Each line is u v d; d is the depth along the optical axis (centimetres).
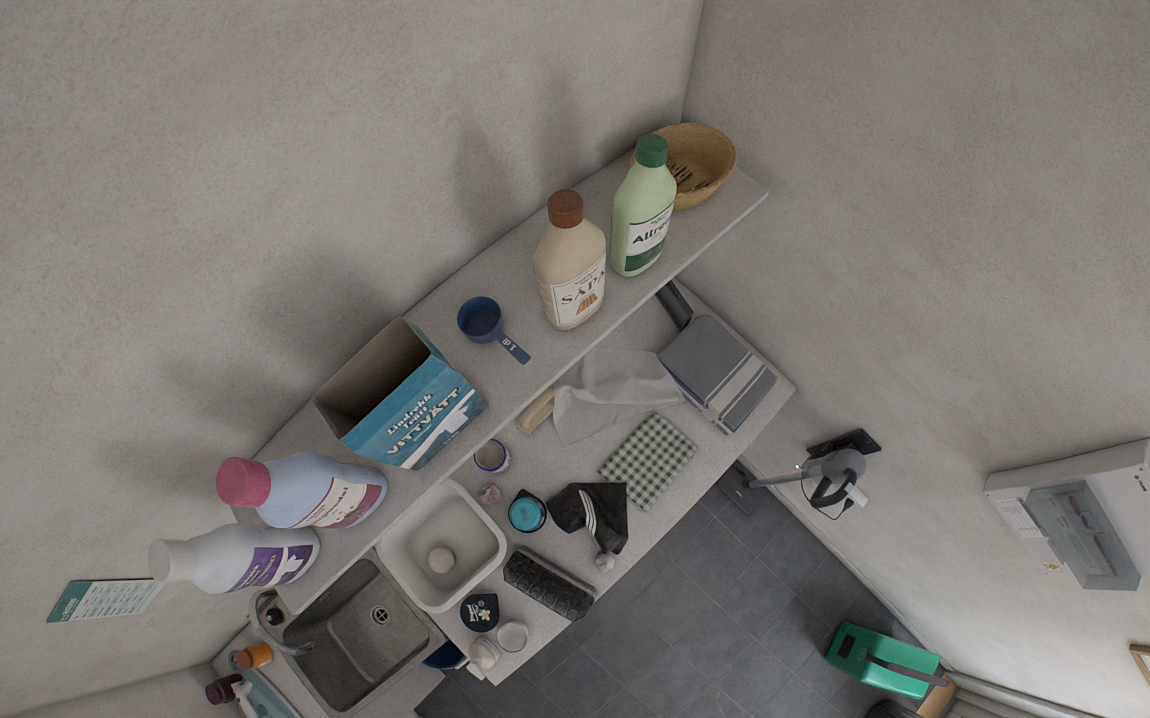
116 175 19.8
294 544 48.4
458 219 60.4
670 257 70.3
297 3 22.3
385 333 43.5
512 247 70.8
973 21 28.9
